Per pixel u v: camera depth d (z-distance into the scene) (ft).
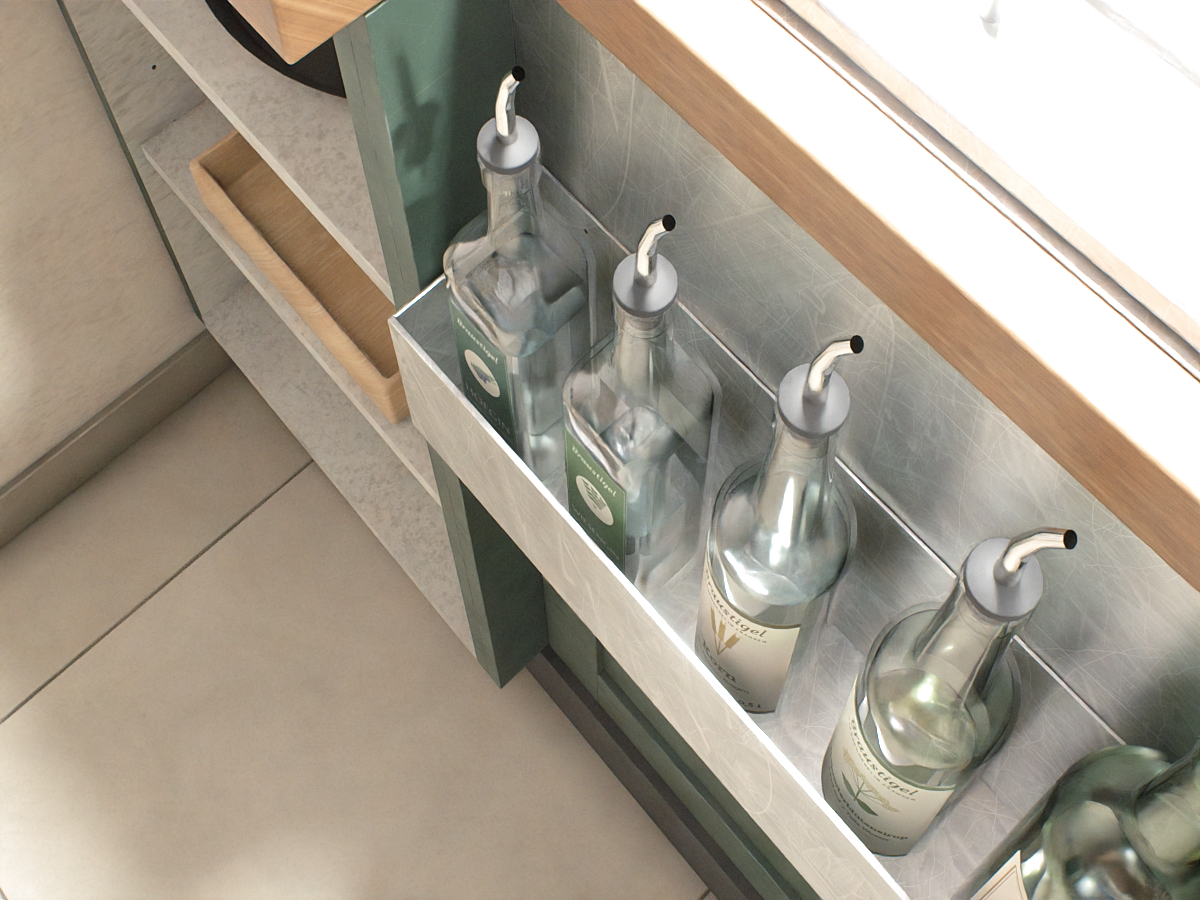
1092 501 1.643
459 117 2.195
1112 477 1.501
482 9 2.069
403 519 4.328
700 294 2.162
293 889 4.208
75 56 3.716
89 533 4.748
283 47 1.822
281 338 4.631
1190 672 1.682
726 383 2.253
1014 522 1.808
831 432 1.653
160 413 4.897
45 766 4.386
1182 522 1.449
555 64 2.109
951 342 1.599
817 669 2.434
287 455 4.874
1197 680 1.680
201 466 4.859
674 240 2.127
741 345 2.149
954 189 1.586
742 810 3.588
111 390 4.672
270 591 4.645
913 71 1.585
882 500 2.068
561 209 2.385
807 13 1.665
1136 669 1.775
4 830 4.297
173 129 4.012
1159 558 1.601
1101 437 1.477
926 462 1.901
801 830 2.138
